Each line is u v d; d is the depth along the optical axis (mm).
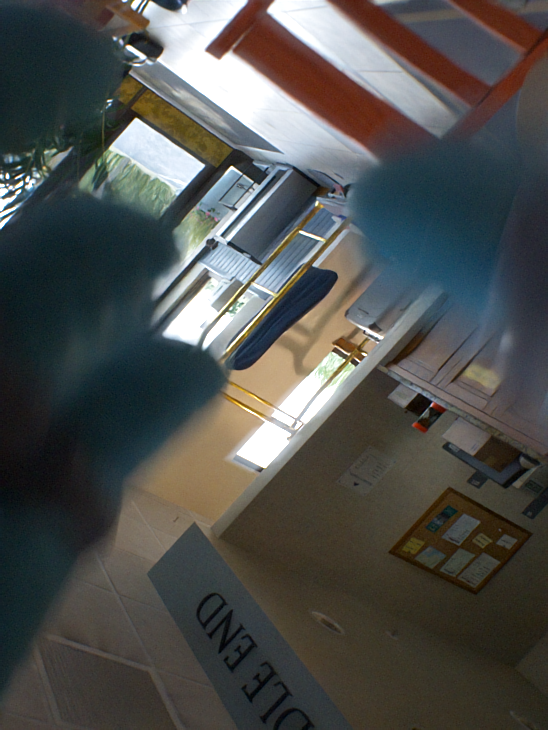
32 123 109
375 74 3750
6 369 124
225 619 4115
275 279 6589
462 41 2944
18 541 139
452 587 5468
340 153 5513
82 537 155
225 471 6611
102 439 153
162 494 6493
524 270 108
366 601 5261
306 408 6418
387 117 1401
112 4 1954
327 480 4843
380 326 5919
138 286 138
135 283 137
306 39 3834
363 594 5232
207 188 7559
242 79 5162
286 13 3673
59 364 132
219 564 4407
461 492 5216
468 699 4550
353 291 6445
